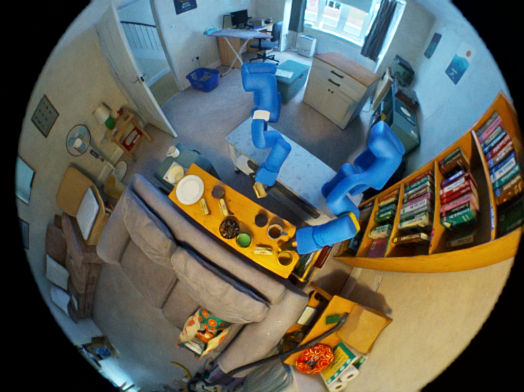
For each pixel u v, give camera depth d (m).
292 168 1.082
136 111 1.663
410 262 0.515
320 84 1.770
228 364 0.532
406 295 0.555
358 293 1.031
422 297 0.425
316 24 2.381
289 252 0.756
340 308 0.746
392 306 0.598
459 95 0.490
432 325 0.220
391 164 0.428
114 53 0.649
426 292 0.421
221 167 1.727
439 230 0.426
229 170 1.717
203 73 2.263
